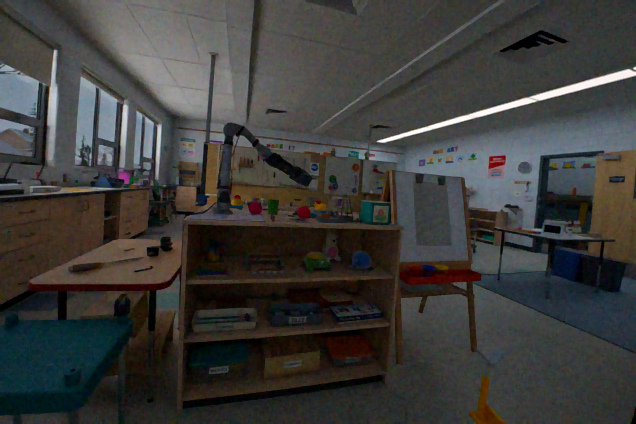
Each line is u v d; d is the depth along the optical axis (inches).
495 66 126.22
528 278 130.34
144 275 42.94
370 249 61.81
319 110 227.02
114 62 152.19
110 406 41.69
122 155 178.85
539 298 103.46
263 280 44.79
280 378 47.93
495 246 215.63
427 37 107.99
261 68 151.00
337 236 64.26
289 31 111.83
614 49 100.04
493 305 94.65
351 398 48.12
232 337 43.82
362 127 278.15
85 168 140.65
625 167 144.43
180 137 295.34
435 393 50.29
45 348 27.90
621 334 75.27
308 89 179.46
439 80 148.52
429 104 190.28
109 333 32.12
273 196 147.22
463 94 165.74
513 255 184.09
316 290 61.73
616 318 86.54
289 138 328.74
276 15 101.35
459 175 277.52
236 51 129.07
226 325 44.96
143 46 131.74
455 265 67.69
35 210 73.15
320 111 230.39
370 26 104.03
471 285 67.92
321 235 63.14
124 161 179.47
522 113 190.52
